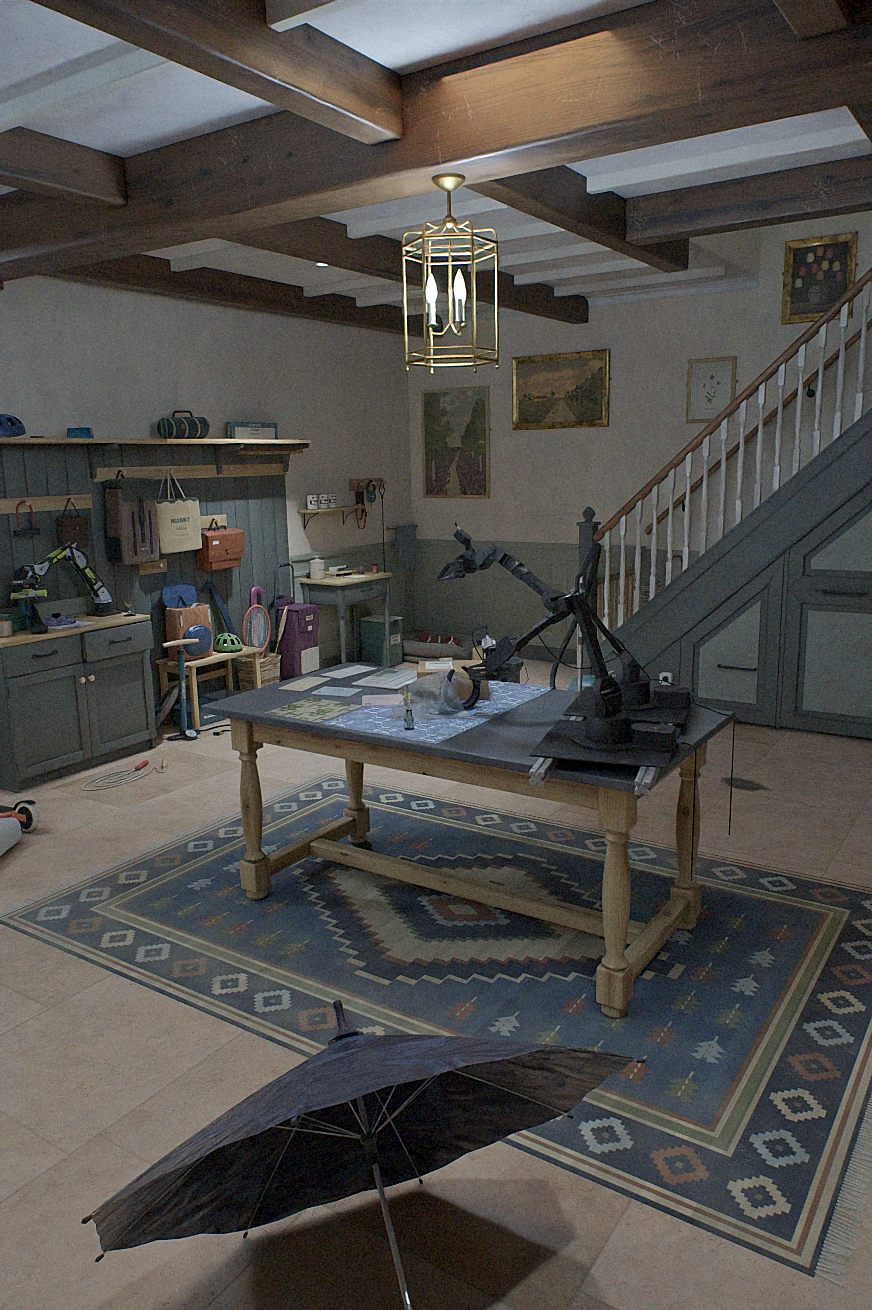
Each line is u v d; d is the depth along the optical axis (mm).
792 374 6317
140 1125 2396
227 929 3383
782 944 3198
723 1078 2519
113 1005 2932
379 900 3581
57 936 3359
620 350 6942
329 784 4880
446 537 8080
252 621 6249
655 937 3010
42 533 5266
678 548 6964
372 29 2570
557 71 2611
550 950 3191
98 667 5181
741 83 2359
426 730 3066
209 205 3399
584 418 7176
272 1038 2738
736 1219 2055
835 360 6095
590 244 5177
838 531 5320
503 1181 2184
